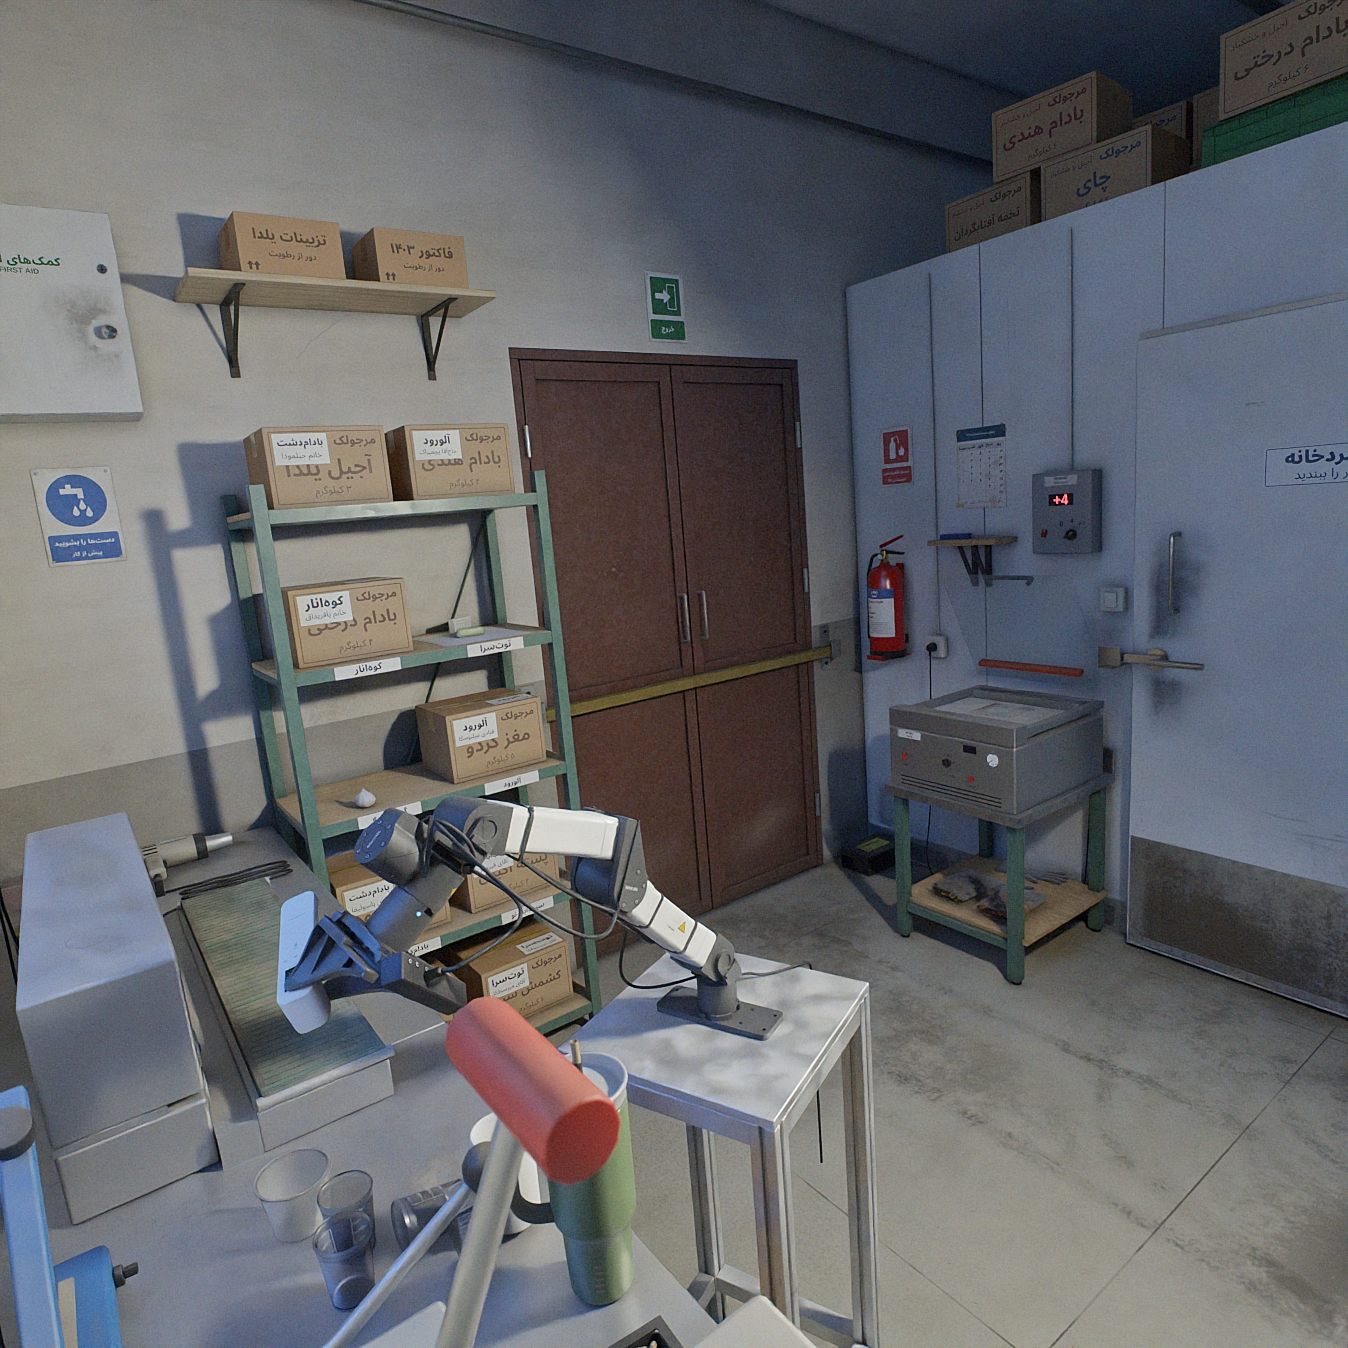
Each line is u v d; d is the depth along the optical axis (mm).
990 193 3245
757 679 3596
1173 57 3918
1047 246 2920
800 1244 1930
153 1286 951
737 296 3314
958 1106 2322
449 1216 614
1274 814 2578
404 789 2470
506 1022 391
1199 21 3612
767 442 3496
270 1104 1144
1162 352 2605
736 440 3401
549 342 2876
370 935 924
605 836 1131
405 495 2379
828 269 3576
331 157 2424
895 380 3518
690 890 3501
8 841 2150
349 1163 1120
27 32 2005
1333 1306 1669
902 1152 2177
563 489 2979
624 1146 863
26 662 2136
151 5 2141
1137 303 2723
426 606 2723
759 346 3403
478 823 974
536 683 2979
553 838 1077
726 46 3166
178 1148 1105
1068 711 2889
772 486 3536
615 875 1132
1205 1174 2020
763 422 3473
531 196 2785
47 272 1960
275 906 1749
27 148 2030
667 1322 862
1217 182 2486
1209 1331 1645
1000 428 3180
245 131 2293
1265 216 2407
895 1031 2673
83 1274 912
